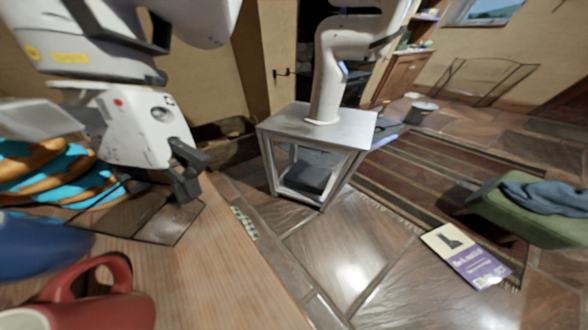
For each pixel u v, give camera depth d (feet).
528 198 2.235
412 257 2.521
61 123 0.313
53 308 0.321
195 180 0.628
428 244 2.667
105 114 0.438
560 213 2.102
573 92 5.842
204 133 4.234
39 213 0.770
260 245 2.648
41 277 0.547
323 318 1.984
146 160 0.510
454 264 2.387
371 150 4.778
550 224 2.045
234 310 0.508
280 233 2.806
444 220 2.995
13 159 0.483
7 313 0.306
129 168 0.669
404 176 3.899
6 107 0.259
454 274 2.349
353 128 1.685
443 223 2.949
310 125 1.733
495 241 2.693
